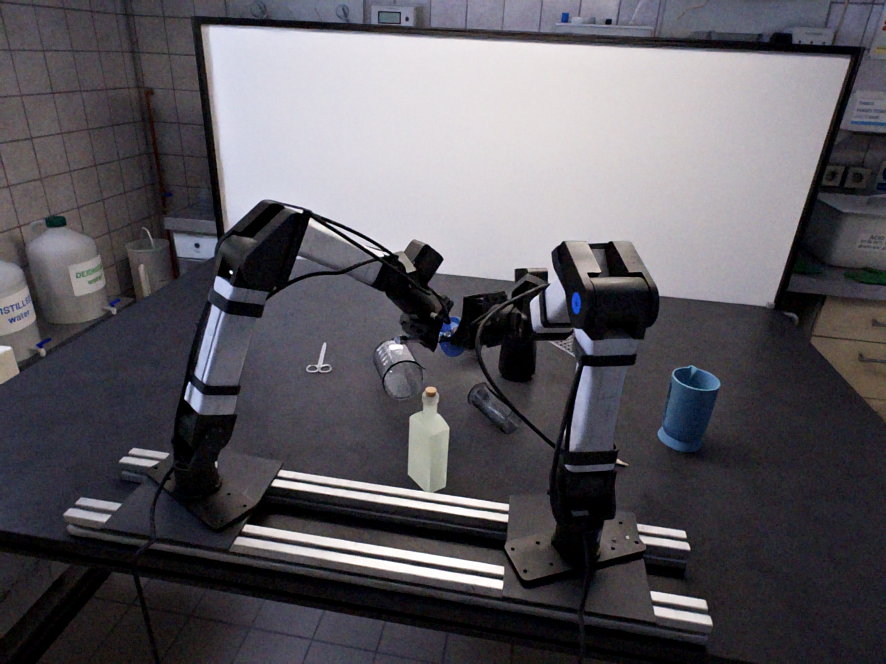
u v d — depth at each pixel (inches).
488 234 74.72
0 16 78.25
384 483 39.73
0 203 81.40
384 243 77.57
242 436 43.72
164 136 109.46
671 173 68.08
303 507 37.06
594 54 64.29
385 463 41.65
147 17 100.98
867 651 29.88
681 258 71.97
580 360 27.31
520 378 52.62
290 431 44.57
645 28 79.50
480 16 92.25
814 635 30.58
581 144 68.38
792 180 66.28
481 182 72.13
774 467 43.35
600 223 71.82
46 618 55.88
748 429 47.75
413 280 39.61
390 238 77.13
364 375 52.73
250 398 48.44
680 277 72.97
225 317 31.87
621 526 34.06
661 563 34.20
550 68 65.58
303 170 75.22
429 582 31.03
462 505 36.07
